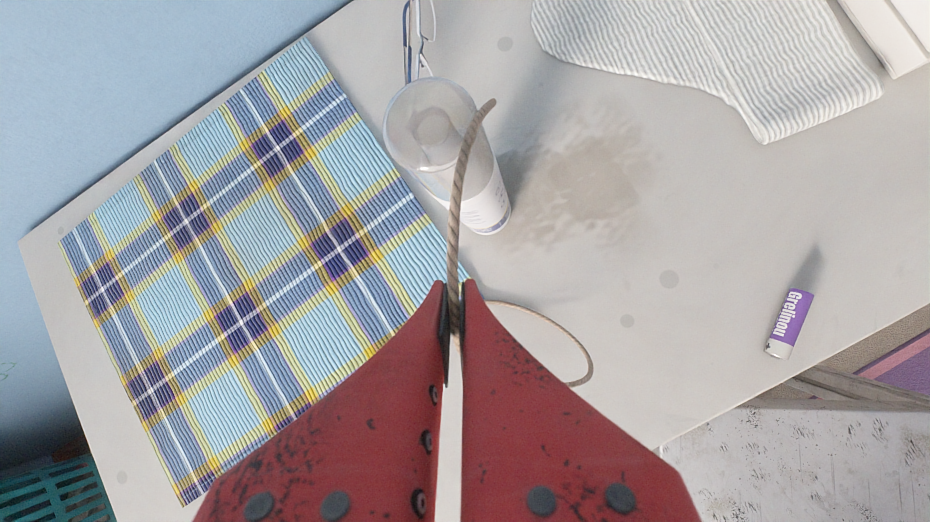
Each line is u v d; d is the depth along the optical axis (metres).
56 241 0.385
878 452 0.406
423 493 0.067
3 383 0.670
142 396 0.350
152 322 0.354
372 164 0.330
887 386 0.507
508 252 0.309
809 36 0.278
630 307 0.291
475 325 0.099
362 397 0.079
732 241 0.283
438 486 0.303
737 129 0.288
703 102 0.294
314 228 0.334
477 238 0.314
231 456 0.330
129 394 0.352
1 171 0.330
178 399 0.343
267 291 0.337
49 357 0.675
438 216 0.321
